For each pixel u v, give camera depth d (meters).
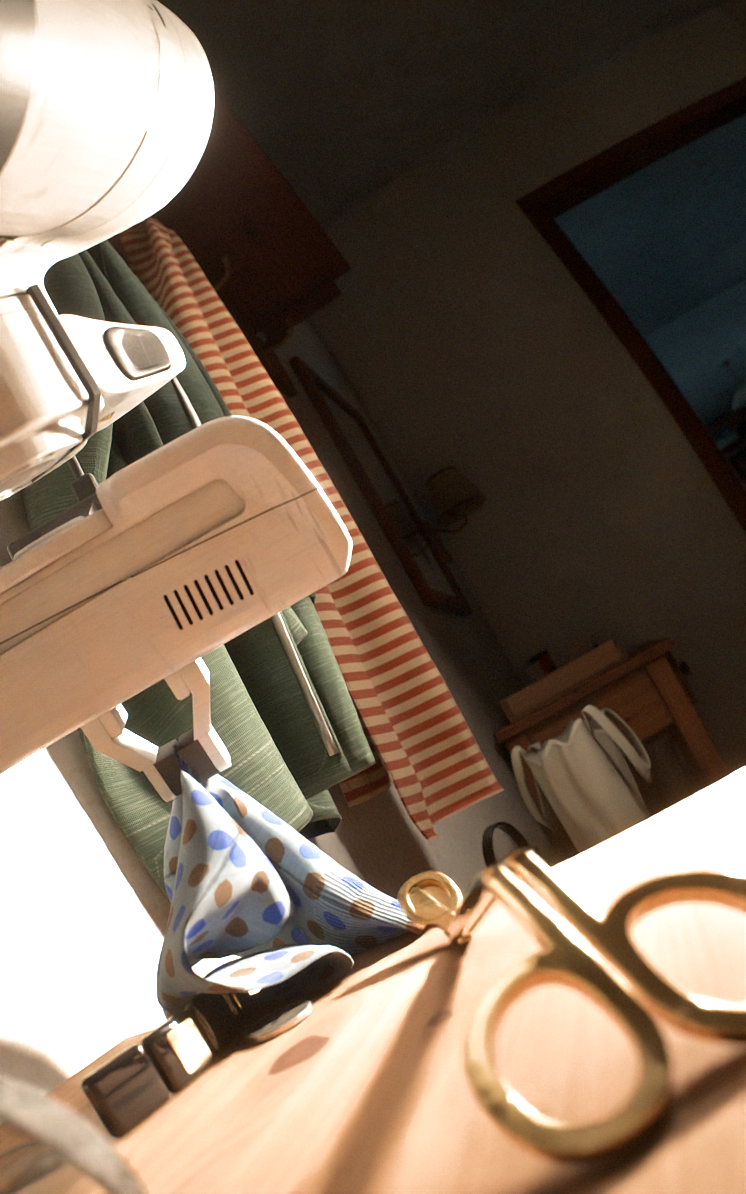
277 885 0.264
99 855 0.387
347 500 1.480
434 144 2.517
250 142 1.043
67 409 0.241
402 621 0.790
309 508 0.271
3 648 0.259
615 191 3.331
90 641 0.264
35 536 0.323
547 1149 0.080
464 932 0.192
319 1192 0.103
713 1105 0.079
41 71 0.142
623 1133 0.078
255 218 1.213
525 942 0.188
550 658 2.240
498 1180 0.086
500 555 2.425
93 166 0.186
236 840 0.255
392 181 2.609
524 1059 0.121
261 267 1.346
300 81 1.982
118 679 0.268
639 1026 0.092
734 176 3.637
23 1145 0.187
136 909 0.388
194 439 0.253
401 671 0.779
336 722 0.507
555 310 2.412
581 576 2.347
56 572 0.260
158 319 0.602
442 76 2.199
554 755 1.036
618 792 1.029
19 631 0.260
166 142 0.209
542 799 1.206
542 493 2.396
